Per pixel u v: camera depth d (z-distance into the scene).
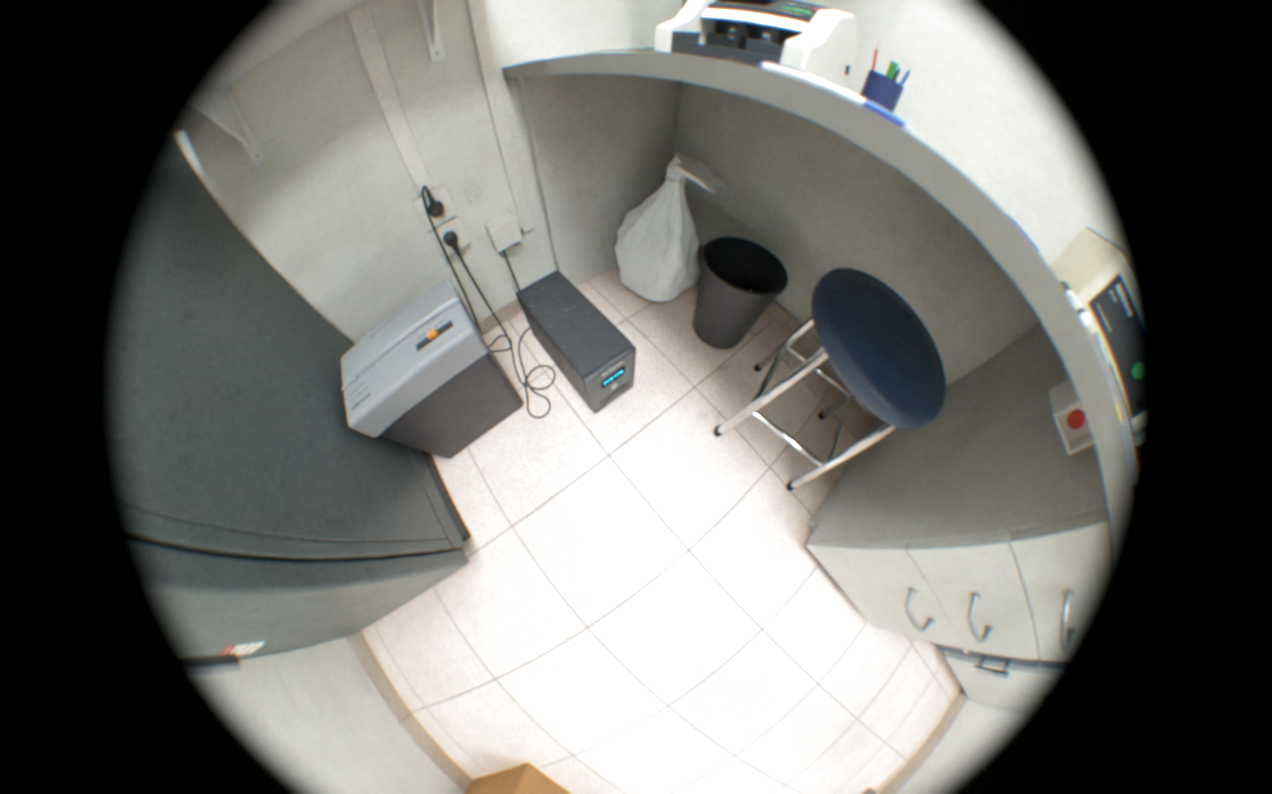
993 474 0.180
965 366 0.374
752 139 0.534
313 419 0.298
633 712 0.424
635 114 0.568
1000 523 0.126
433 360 0.437
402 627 0.481
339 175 0.278
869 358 0.308
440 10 0.140
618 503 0.688
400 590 0.347
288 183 0.199
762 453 0.744
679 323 0.941
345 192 0.313
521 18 0.235
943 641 0.195
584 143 0.574
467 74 0.294
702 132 0.626
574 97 0.447
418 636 0.478
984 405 0.271
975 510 0.183
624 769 0.317
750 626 0.531
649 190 0.849
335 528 0.236
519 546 0.631
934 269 0.358
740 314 0.703
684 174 0.565
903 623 0.312
